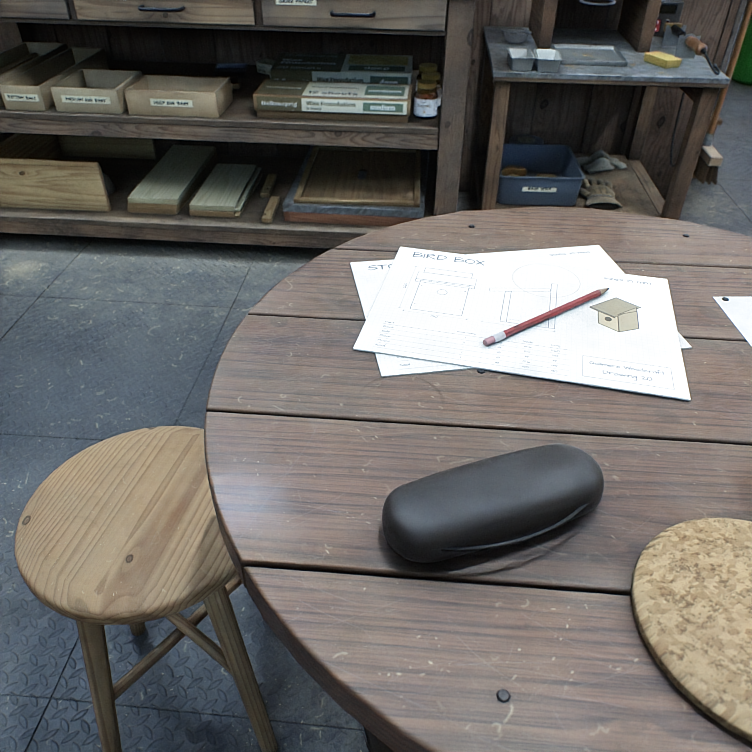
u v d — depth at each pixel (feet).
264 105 6.529
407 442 1.746
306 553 1.469
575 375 1.959
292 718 3.578
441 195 6.800
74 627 3.982
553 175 7.552
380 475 1.653
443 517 1.390
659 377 1.955
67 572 2.525
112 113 6.656
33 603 4.105
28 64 7.184
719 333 2.155
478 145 8.415
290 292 2.328
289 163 8.685
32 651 3.862
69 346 6.202
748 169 9.816
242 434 1.763
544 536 1.512
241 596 4.155
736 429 1.798
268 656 3.850
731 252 2.591
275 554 1.466
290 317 2.206
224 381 1.937
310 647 1.297
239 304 6.800
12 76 6.923
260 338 2.108
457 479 1.476
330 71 7.131
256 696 3.169
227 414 1.825
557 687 1.240
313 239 7.243
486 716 1.197
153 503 2.792
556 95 8.227
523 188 7.124
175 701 3.644
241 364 2.002
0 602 4.108
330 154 8.339
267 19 5.914
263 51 8.192
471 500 1.420
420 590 1.398
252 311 2.231
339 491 1.611
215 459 1.691
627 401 1.885
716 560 1.418
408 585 1.407
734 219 8.482
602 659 1.284
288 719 3.574
